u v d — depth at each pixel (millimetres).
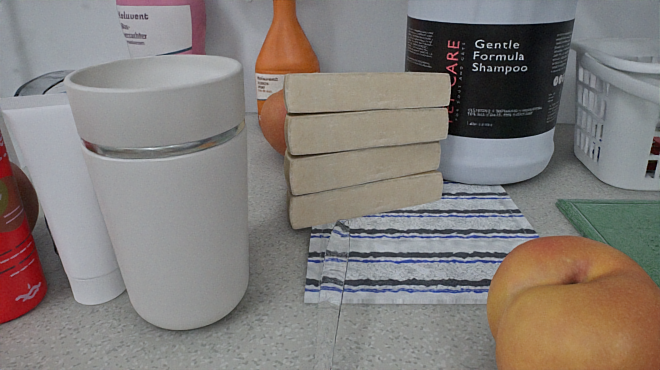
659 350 179
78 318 295
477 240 363
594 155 471
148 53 597
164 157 225
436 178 414
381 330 282
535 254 226
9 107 263
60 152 271
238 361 261
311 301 305
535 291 209
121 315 297
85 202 283
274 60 580
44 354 268
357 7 618
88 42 700
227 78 232
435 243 360
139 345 273
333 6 623
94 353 268
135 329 285
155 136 219
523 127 420
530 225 382
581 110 525
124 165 224
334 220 390
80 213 283
